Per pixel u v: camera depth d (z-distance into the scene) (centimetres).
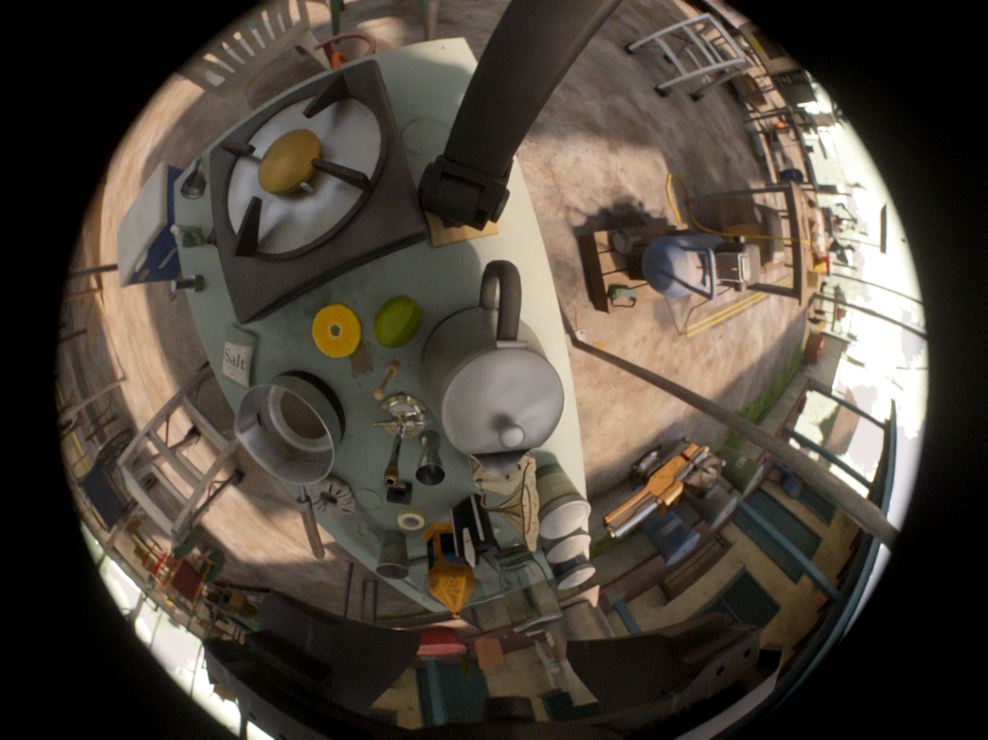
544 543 47.0
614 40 53.6
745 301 151.7
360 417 36.1
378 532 45.2
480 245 31.7
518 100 9.5
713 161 100.3
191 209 15.5
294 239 19.5
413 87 20.1
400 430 32.3
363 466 39.0
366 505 42.0
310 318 29.5
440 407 22.7
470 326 26.3
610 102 78.8
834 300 55.3
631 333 130.9
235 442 74.9
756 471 163.3
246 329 26.8
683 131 89.1
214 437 68.2
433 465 36.1
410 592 57.0
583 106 79.2
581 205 100.7
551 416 24.1
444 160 14.1
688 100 77.1
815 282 50.0
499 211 19.4
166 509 87.9
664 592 241.5
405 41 46.2
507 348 21.2
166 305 59.0
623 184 99.8
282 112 12.0
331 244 21.2
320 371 32.2
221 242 16.3
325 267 22.0
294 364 30.8
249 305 20.4
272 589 145.2
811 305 238.0
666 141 91.8
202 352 77.5
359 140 17.3
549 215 99.9
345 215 20.1
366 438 37.4
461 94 22.2
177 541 30.5
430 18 21.3
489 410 22.0
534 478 36.5
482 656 153.4
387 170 19.8
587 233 106.3
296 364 30.9
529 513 33.8
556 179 94.0
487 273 26.3
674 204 108.6
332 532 42.9
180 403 57.5
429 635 93.8
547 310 37.0
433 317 33.7
